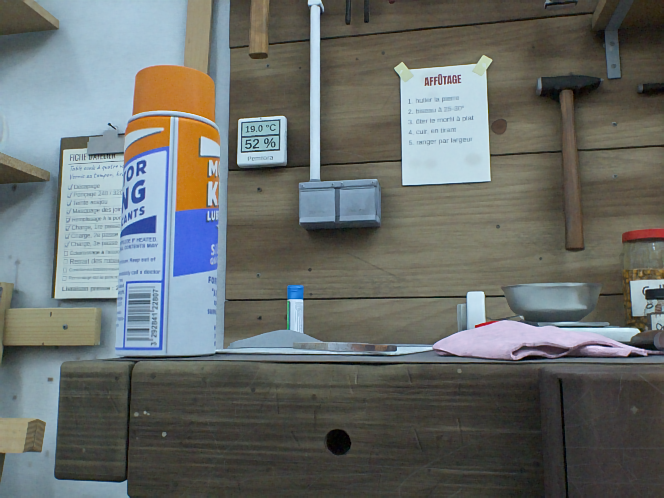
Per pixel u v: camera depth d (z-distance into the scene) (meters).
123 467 0.445
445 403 0.407
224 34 1.172
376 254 1.036
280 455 0.424
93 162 1.170
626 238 0.880
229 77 1.158
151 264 0.482
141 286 0.481
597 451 0.334
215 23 1.179
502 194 1.009
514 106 1.025
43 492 1.117
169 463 0.438
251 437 0.429
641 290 0.845
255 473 0.425
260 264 1.073
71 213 1.164
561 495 0.336
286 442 0.424
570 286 0.778
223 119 1.148
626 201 0.971
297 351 0.533
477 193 1.017
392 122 1.062
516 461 0.394
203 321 0.496
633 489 0.328
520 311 0.822
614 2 0.927
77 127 1.207
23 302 1.177
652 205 0.962
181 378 0.445
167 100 0.507
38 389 1.146
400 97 1.066
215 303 0.518
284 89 1.110
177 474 0.436
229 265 1.084
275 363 0.443
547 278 0.978
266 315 1.058
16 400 1.152
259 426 0.429
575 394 0.340
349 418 0.418
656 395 0.333
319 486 0.416
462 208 1.019
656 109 0.981
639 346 0.586
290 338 0.823
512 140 1.018
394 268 1.027
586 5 1.024
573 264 0.973
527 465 0.393
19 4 1.138
